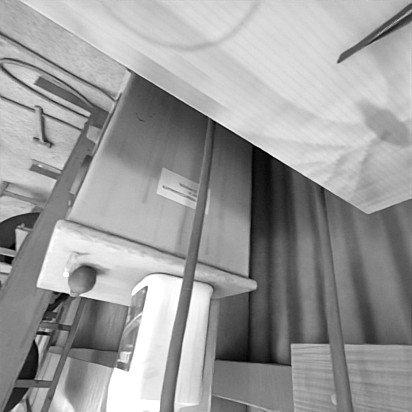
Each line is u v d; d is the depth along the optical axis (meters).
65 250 0.414
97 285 0.605
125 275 0.504
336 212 0.579
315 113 0.234
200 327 0.450
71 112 1.378
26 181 2.044
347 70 0.199
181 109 0.590
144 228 0.428
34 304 0.896
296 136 0.258
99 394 1.454
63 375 2.524
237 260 0.510
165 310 0.437
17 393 1.691
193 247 0.352
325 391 0.332
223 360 0.542
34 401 3.513
